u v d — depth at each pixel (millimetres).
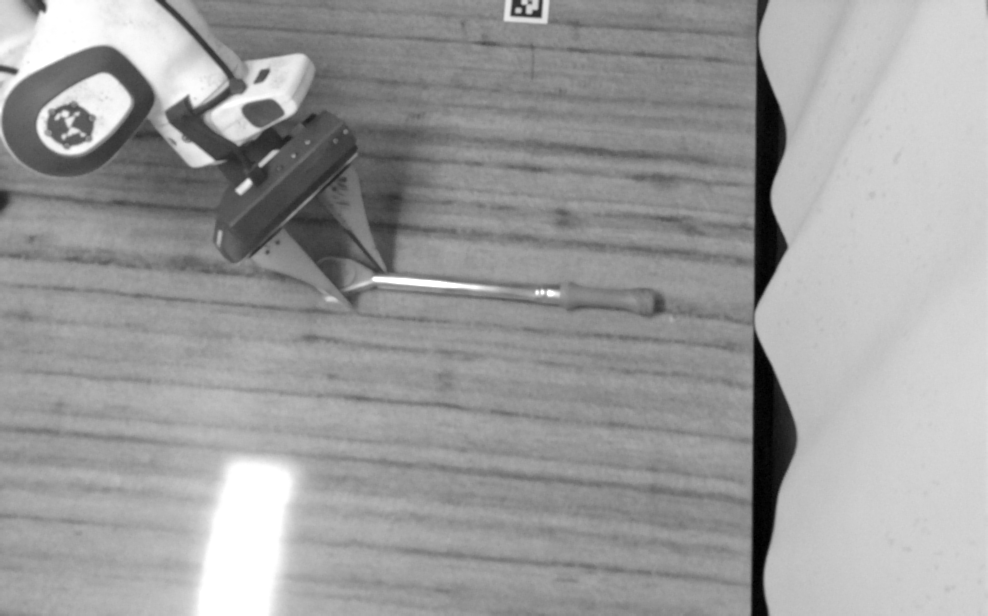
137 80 835
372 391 986
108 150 839
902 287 687
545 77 1131
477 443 964
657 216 1060
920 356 593
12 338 1010
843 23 845
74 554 925
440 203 1068
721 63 1137
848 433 724
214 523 936
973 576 511
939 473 545
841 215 771
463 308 1020
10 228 1060
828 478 761
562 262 1039
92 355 1002
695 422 971
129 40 831
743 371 991
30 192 1077
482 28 1158
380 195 1072
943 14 587
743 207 1063
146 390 988
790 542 838
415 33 1156
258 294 1028
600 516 936
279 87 865
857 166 728
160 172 1085
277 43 1152
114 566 921
